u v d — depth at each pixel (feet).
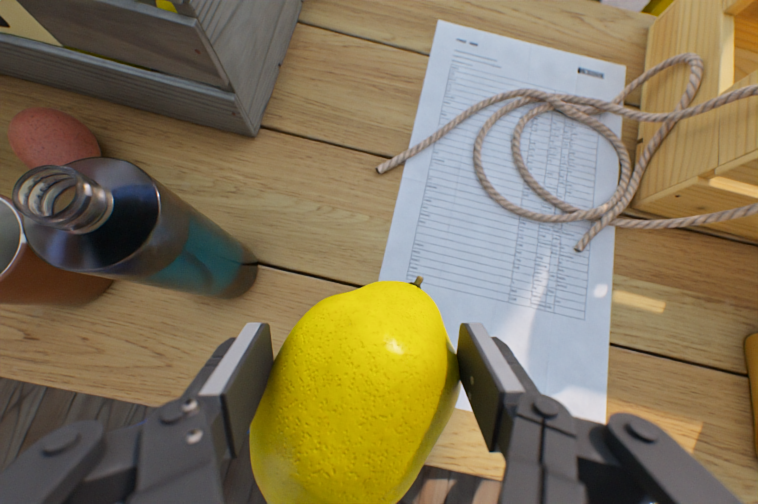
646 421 0.243
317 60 1.287
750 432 1.101
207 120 1.122
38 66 1.042
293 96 1.242
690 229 1.266
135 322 1.016
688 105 1.132
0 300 0.779
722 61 1.064
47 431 3.273
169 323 1.024
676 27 1.297
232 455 0.284
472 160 1.244
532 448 0.218
